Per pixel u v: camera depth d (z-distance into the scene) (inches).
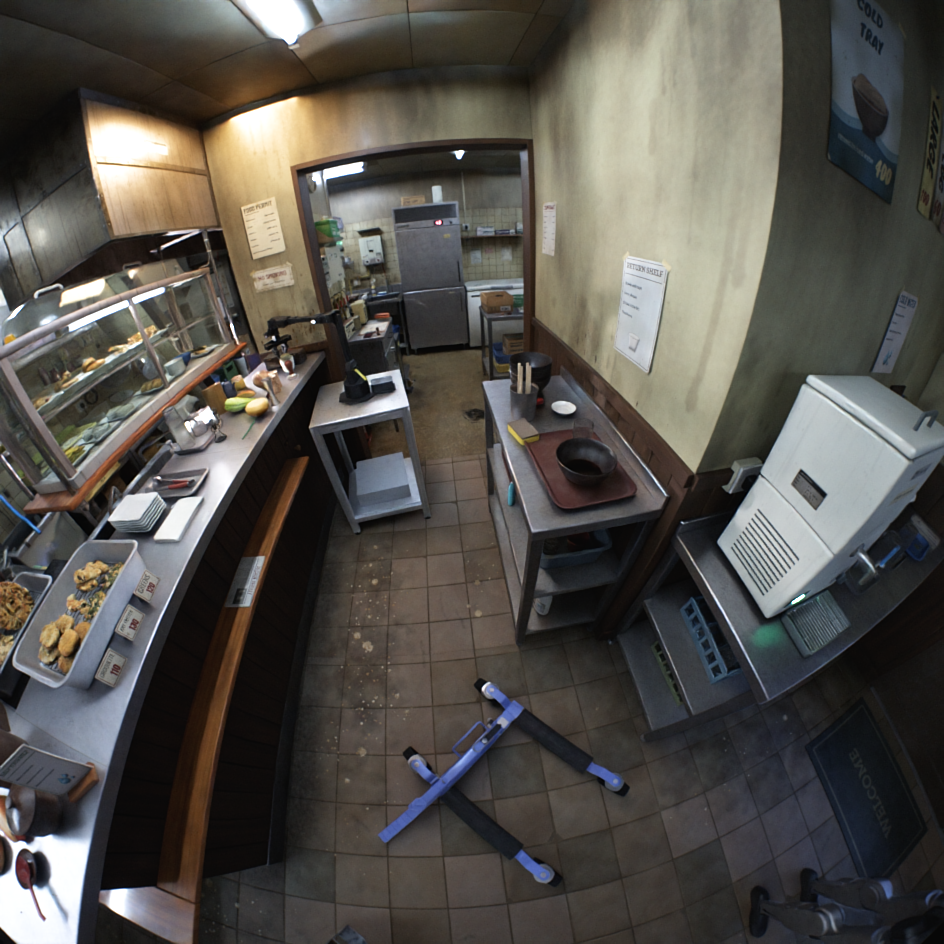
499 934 16.47
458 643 53.36
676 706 35.37
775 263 14.70
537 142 44.87
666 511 31.35
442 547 70.91
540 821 29.20
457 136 45.74
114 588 18.60
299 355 63.20
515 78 38.50
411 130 44.26
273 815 26.82
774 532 21.11
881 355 19.02
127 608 18.56
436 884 22.70
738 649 20.84
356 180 127.13
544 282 59.56
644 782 30.94
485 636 54.11
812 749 25.21
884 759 16.93
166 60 15.39
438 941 15.85
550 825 28.54
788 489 19.60
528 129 45.27
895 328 16.98
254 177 44.90
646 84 17.18
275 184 46.75
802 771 23.43
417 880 23.12
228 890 17.31
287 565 53.23
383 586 63.70
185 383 44.12
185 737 20.55
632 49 16.00
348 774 35.43
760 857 16.19
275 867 22.14
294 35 19.68
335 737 40.05
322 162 45.47
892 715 21.16
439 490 85.53
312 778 34.34
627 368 36.14
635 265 29.59
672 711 34.94
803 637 18.78
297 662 48.20
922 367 20.40
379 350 91.52
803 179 10.82
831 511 15.48
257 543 42.32
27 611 16.81
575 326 49.25
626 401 37.36
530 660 49.74
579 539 45.35
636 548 35.99
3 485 39.21
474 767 36.51
